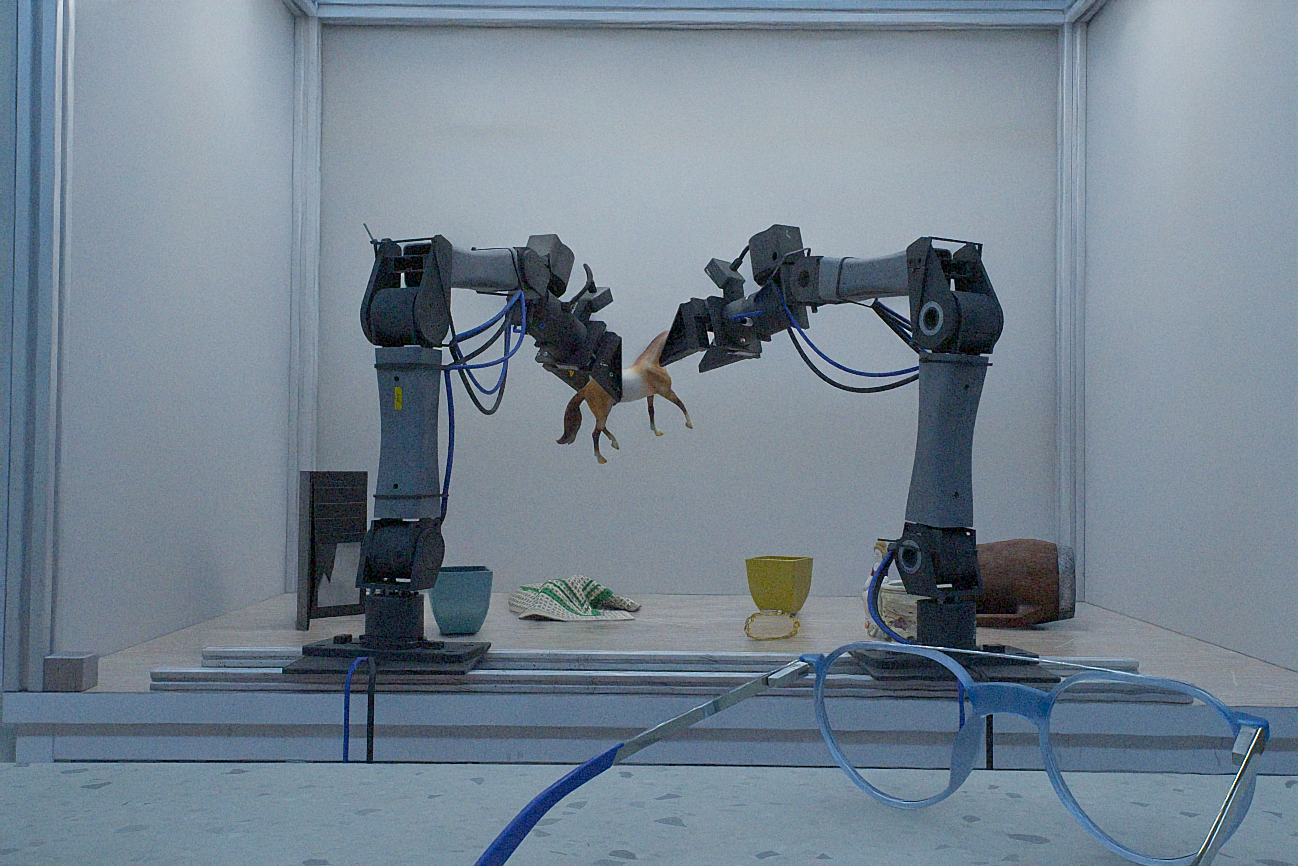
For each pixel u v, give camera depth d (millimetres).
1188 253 1758
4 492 1252
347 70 2236
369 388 2221
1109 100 2076
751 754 1251
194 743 1255
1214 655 1571
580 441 2216
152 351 1598
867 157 2227
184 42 1698
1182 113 1787
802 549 2209
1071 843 311
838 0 2195
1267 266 1532
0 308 2388
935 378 1318
